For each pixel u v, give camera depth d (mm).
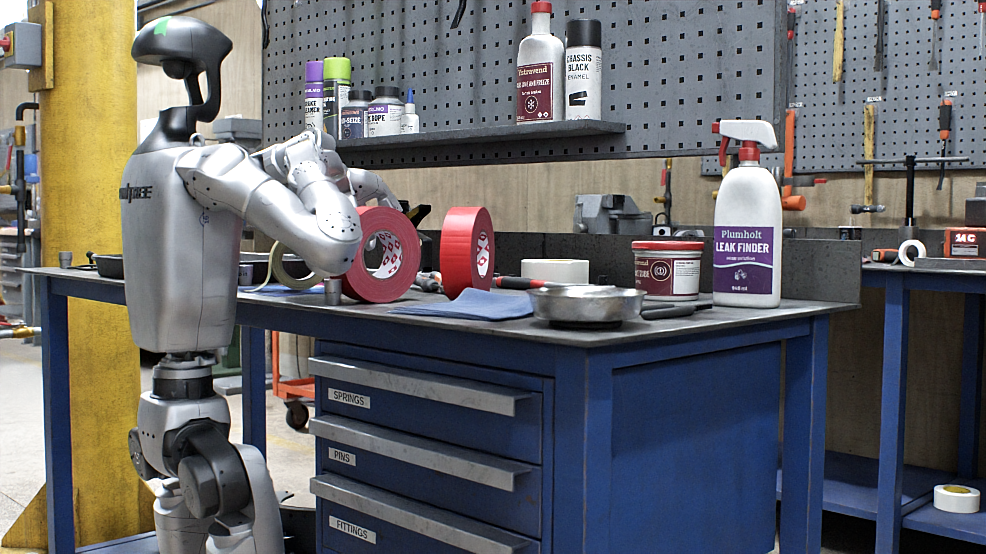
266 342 5848
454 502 1303
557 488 1165
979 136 3141
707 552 1428
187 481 1339
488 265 1561
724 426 1443
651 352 1226
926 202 3294
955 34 3181
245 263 1851
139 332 1419
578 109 1751
